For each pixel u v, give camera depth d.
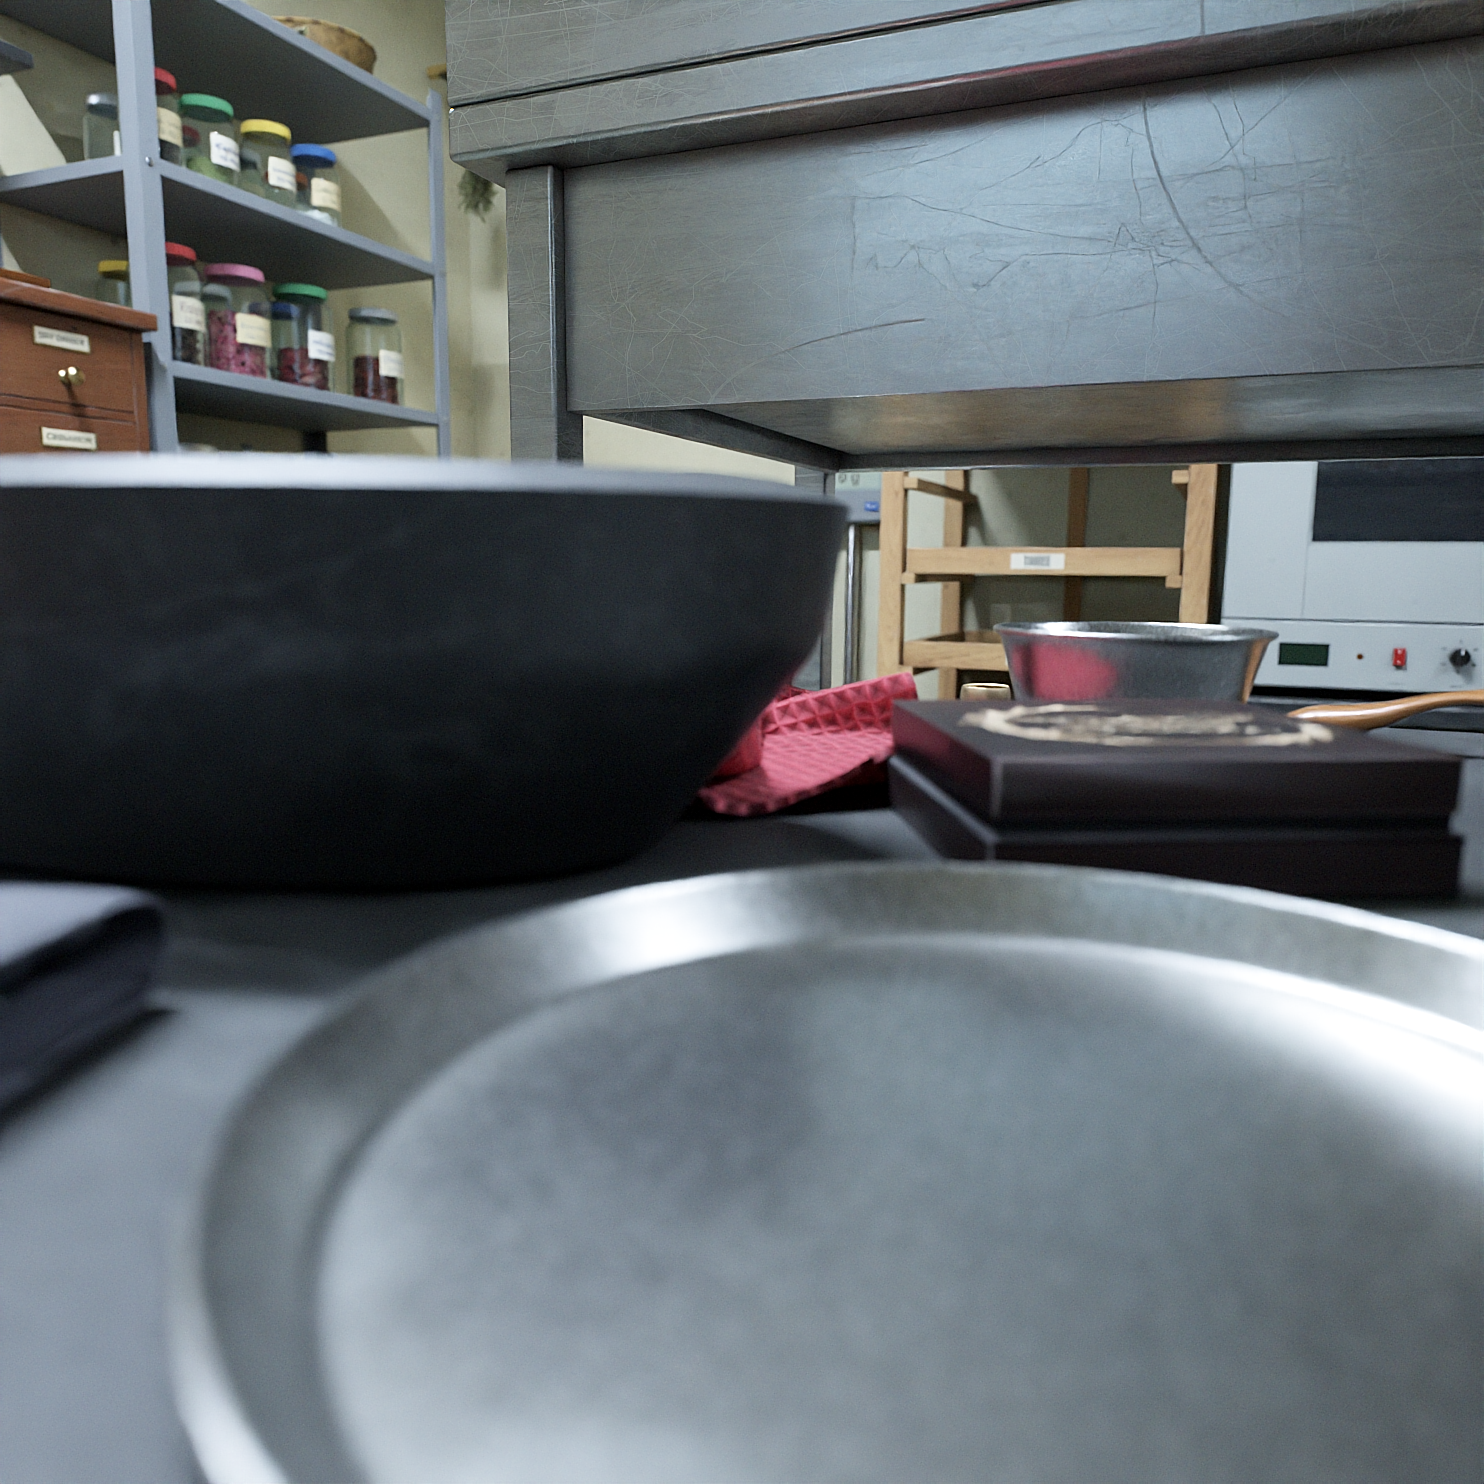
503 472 0.199
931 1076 0.149
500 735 0.213
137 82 1.820
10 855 0.240
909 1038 0.161
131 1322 0.103
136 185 1.842
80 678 0.204
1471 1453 0.086
